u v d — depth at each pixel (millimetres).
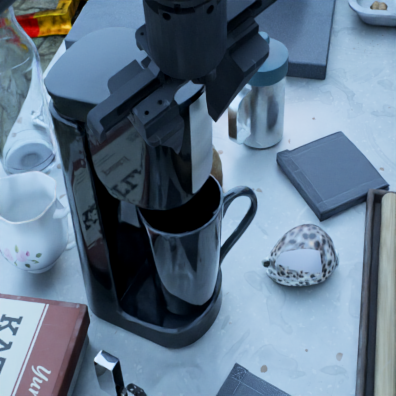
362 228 809
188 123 567
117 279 707
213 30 446
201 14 427
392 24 1094
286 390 669
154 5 434
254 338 712
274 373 682
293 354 696
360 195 828
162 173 581
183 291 674
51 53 2768
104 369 612
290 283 743
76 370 684
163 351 707
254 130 900
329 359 690
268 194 856
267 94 868
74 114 585
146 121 469
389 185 842
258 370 686
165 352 706
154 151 567
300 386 671
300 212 832
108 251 667
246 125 902
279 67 851
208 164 621
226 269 777
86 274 704
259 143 911
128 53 607
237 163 898
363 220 818
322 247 734
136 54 604
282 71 859
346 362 687
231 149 918
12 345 664
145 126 470
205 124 590
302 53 1019
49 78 598
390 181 861
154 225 703
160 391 675
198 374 686
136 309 716
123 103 479
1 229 748
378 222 803
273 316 729
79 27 1102
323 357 692
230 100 540
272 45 883
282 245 748
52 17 2842
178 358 700
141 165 580
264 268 775
